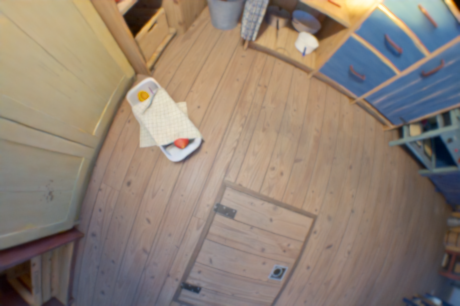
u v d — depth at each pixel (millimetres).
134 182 809
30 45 227
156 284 744
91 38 421
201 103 854
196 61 888
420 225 739
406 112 557
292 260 756
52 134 460
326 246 760
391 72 449
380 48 394
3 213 285
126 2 431
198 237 777
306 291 727
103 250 764
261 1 496
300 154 822
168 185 807
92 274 743
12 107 255
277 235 774
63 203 603
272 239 772
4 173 280
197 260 763
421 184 786
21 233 361
